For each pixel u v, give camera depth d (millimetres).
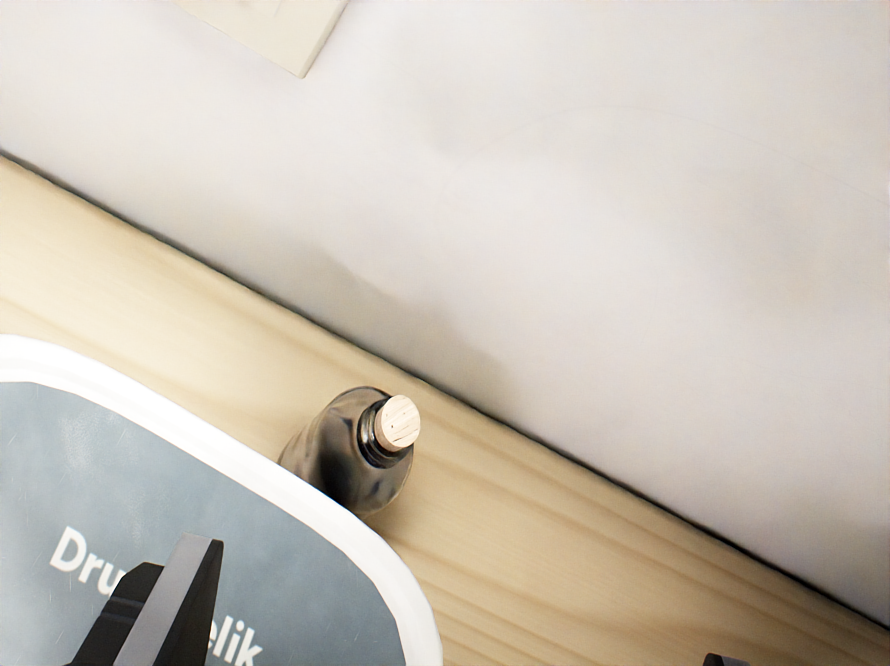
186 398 452
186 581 167
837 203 338
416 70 346
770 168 335
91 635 157
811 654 548
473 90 346
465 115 356
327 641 333
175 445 334
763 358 418
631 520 528
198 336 464
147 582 172
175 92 392
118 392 331
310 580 338
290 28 338
